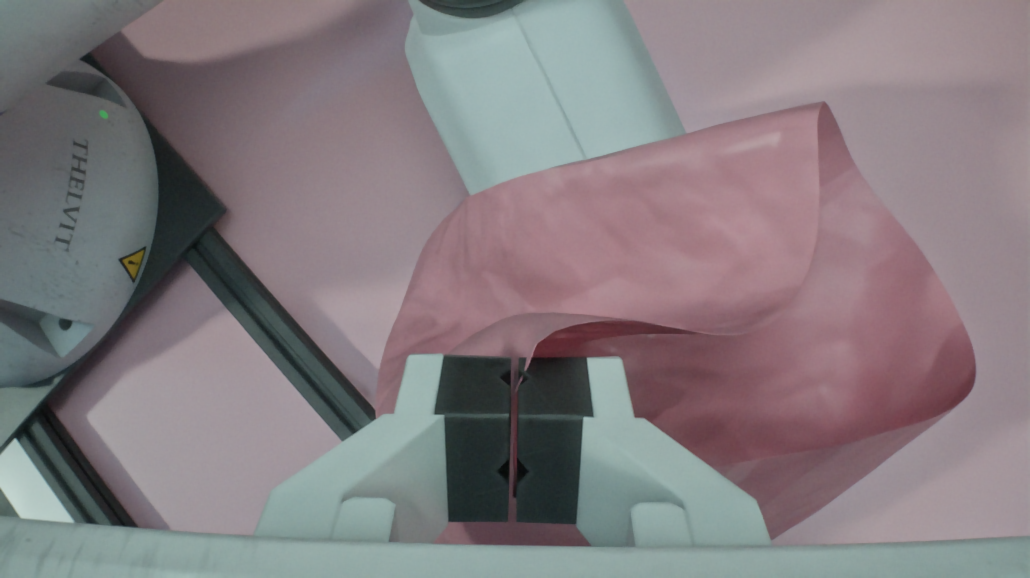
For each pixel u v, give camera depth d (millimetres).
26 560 62
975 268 393
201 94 466
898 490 382
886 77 415
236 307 420
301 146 452
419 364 110
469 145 203
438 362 110
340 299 434
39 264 365
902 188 405
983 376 384
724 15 432
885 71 416
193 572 63
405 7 458
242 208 451
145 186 417
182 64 472
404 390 104
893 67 415
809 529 384
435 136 442
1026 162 398
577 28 193
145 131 434
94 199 385
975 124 405
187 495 428
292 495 83
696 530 79
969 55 411
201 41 472
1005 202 396
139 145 420
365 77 454
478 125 198
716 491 84
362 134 448
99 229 388
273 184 450
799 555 66
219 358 438
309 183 448
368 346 428
